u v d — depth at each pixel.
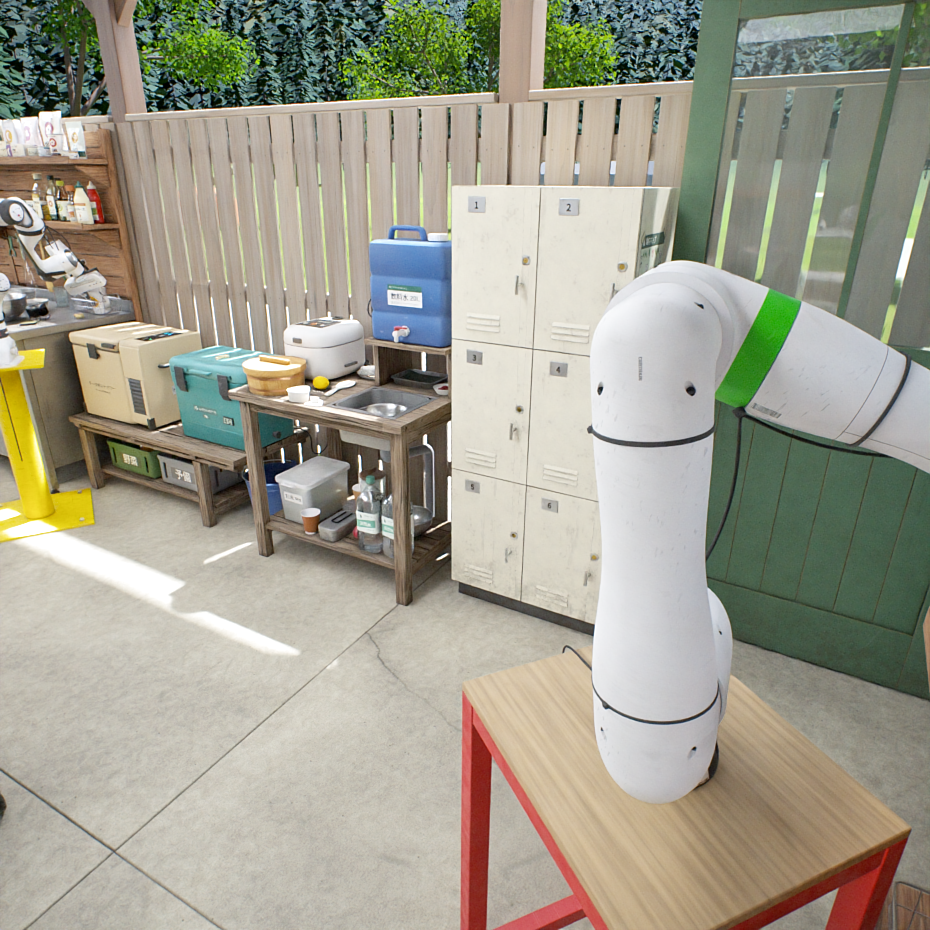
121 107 3.279
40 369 3.287
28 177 3.711
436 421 2.533
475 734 1.064
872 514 2.046
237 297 3.298
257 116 2.878
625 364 0.539
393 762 1.897
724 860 0.786
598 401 0.576
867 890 0.858
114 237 3.473
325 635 2.426
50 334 3.281
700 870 0.774
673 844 0.804
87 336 3.218
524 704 1.018
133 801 1.770
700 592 0.619
